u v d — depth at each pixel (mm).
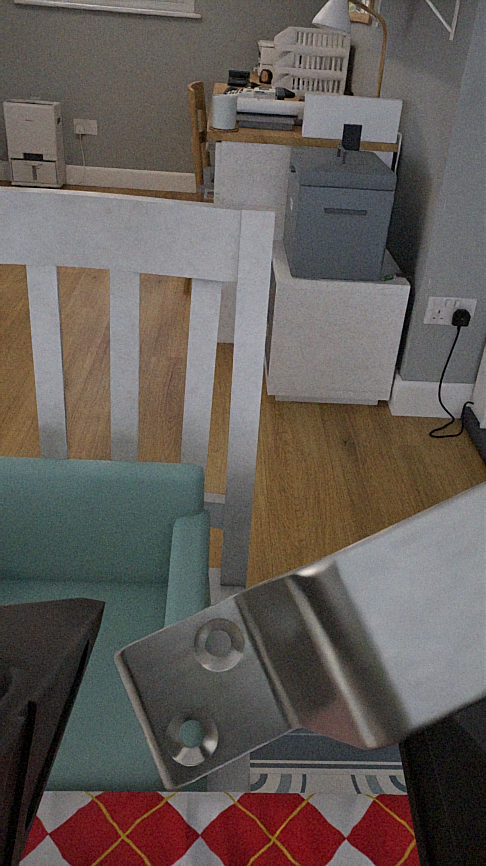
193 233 732
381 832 349
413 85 2241
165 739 122
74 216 733
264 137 2283
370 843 345
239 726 123
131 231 738
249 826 348
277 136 2283
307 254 2044
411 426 2216
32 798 90
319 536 1721
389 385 2261
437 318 2104
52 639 93
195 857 334
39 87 4373
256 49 4301
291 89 3342
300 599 98
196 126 2740
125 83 4375
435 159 1975
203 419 834
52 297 774
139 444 2020
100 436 2042
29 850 332
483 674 94
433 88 2025
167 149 4581
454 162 1882
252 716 124
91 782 580
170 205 720
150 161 4616
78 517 748
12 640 89
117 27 4220
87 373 2375
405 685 93
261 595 115
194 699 123
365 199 1968
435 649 94
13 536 752
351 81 3346
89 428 2076
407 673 93
